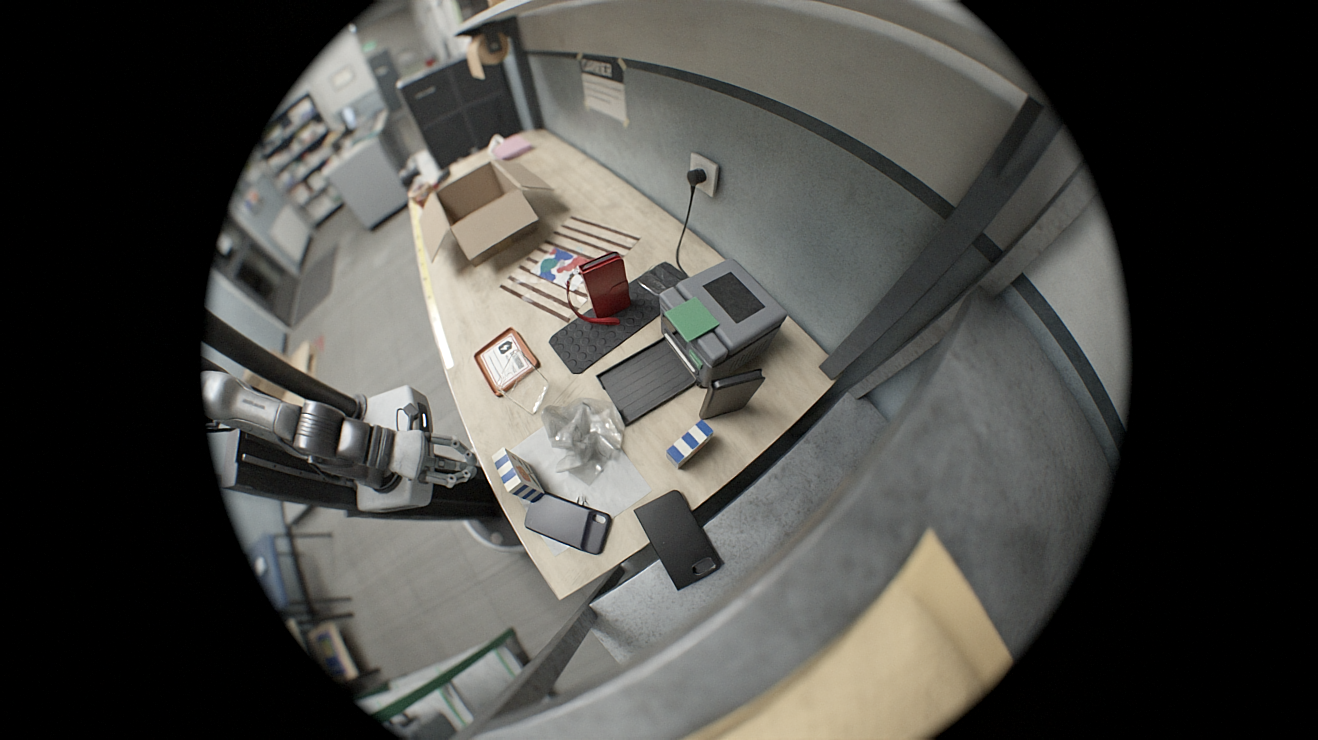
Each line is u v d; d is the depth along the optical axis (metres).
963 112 0.182
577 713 0.107
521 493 0.449
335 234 2.454
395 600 0.963
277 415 0.182
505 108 1.321
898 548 0.151
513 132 1.479
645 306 0.694
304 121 1.577
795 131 0.396
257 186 1.335
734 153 0.531
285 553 0.793
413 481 0.465
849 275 0.490
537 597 1.078
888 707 0.083
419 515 0.614
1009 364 0.213
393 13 2.547
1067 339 0.190
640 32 0.453
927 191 0.287
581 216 0.857
